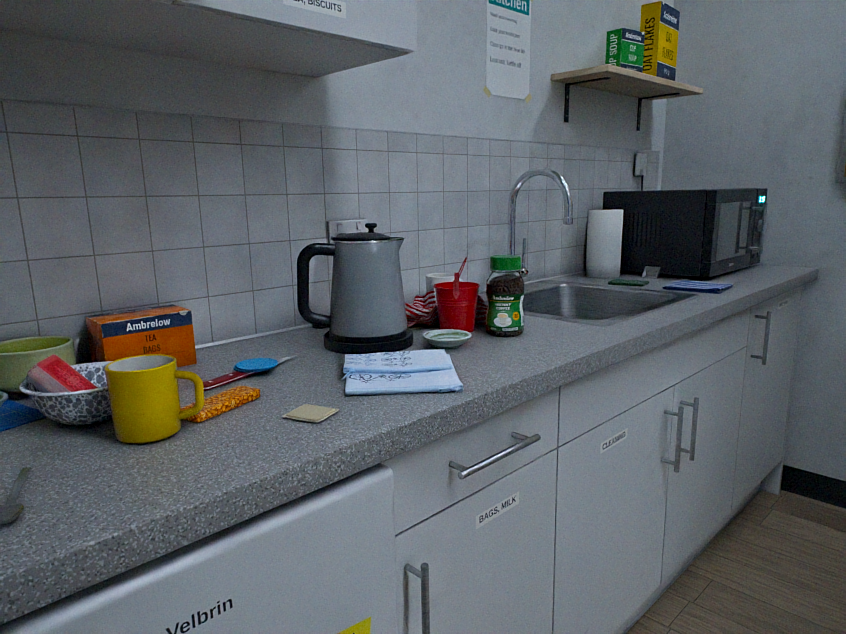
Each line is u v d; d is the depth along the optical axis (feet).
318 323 3.883
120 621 1.857
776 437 7.465
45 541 1.780
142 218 3.667
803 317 7.584
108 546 1.799
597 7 6.827
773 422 7.277
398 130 5.023
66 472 2.224
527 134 6.253
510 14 5.801
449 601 3.236
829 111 7.067
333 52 3.644
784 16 7.229
